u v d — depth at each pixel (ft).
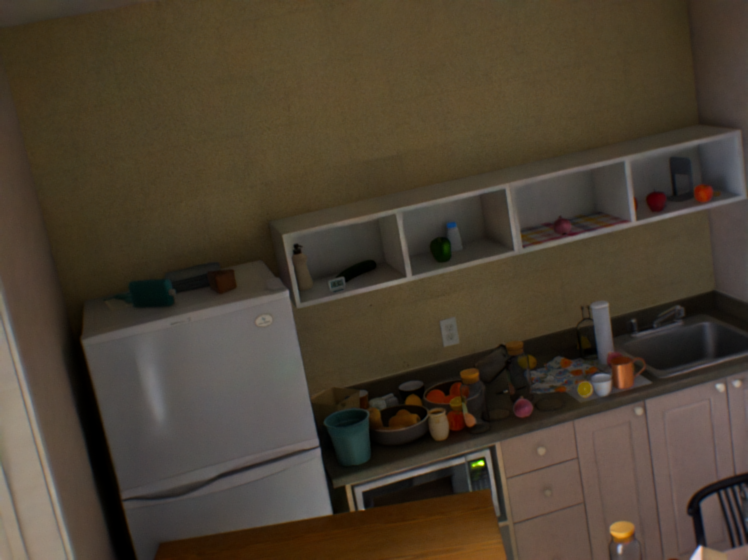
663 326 14.602
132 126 12.674
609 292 14.748
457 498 10.512
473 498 10.451
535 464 12.681
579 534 13.028
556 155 14.147
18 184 10.633
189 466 11.324
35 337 9.058
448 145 13.733
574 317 14.682
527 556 12.899
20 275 9.026
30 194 11.670
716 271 15.029
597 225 13.596
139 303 11.823
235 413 11.339
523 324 14.504
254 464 11.617
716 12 13.578
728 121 13.877
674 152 14.551
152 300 11.732
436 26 13.389
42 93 12.342
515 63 13.752
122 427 11.106
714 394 13.140
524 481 12.687
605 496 13.021
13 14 9.537
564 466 12.789
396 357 14.117
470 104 13.704
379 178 13.581
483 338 14.390
